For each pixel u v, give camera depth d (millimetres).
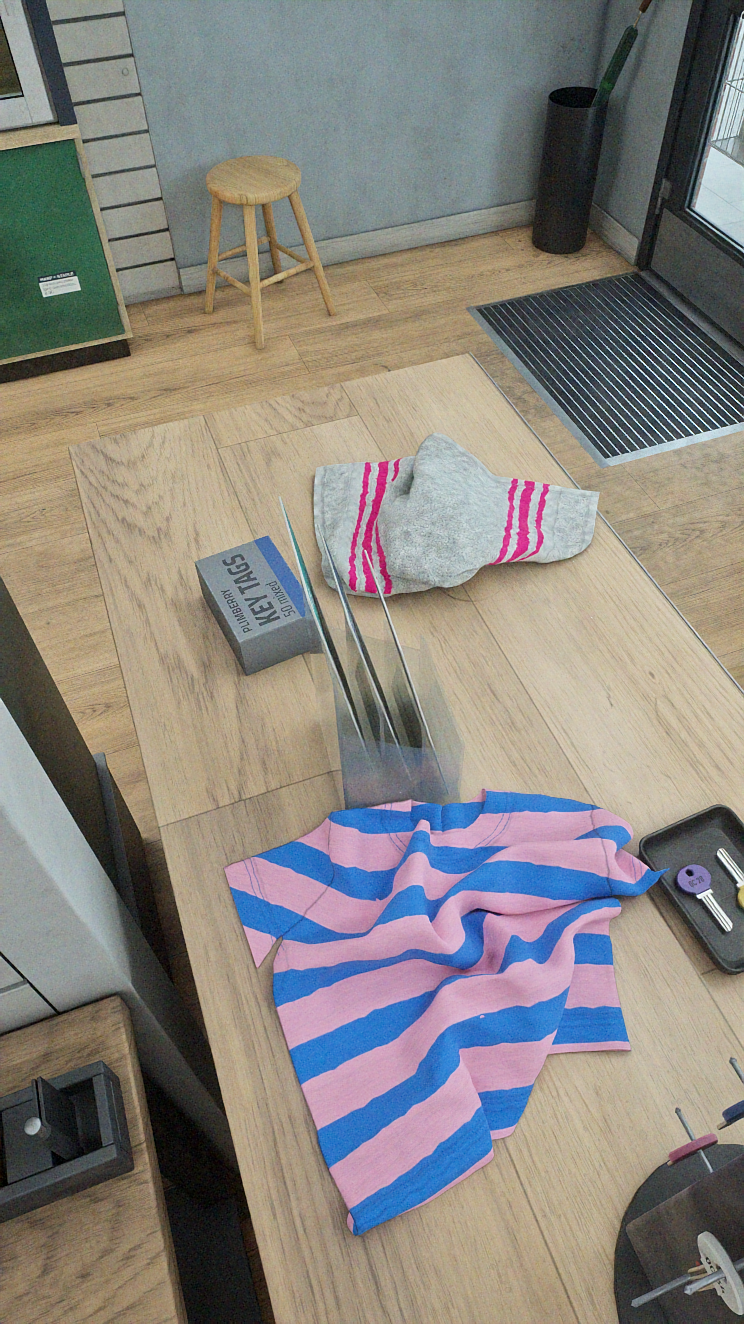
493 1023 594
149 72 2581
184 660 842
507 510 928
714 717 785
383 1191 551
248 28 2587
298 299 3057
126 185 2783
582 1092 594
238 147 2815
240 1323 1090
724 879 685
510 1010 600
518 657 834
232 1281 1117
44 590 2193
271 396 2695
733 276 2712
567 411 2600
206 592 859
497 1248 539
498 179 3200
